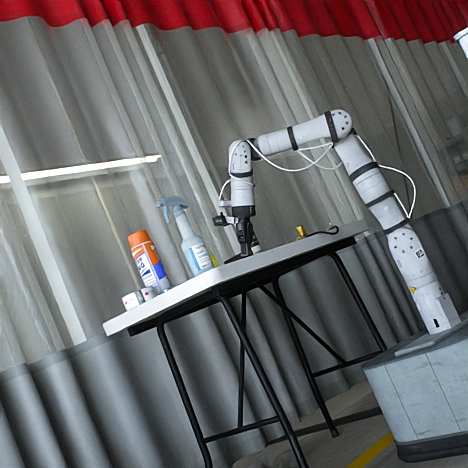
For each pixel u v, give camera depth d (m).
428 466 2.110
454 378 2.049
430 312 2.276
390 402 2.221
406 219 2.365
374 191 2.331
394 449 2.450
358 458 2.534
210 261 2.293
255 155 2.385
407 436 2.204
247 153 2.360
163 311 2.422
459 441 2.077
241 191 2.368
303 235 2.994
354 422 3.161
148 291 2.439
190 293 2.227
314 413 3.818
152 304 2.331
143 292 2.428
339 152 2.416
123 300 2.447
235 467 3.296
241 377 2.476
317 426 3.441
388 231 2.369
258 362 2.295
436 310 2.269
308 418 3.746
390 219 2.370
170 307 2.365
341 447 2.804
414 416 2.169
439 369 2.073
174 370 2.508
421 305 2.291
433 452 2.140
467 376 2.032
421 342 2.210
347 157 2.398
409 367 2.143
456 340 2.036
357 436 2.873
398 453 2.279
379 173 2.350
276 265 2.482
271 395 2.275
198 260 2.277
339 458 2.648
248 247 2.382
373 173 2.339
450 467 2.018
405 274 2.303
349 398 3.816
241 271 2.256
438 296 2.276
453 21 6.753
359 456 2.555
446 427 2.100
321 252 2.691
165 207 2.301
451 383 2.057
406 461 2.240
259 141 2.377
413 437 2.188
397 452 2.299
